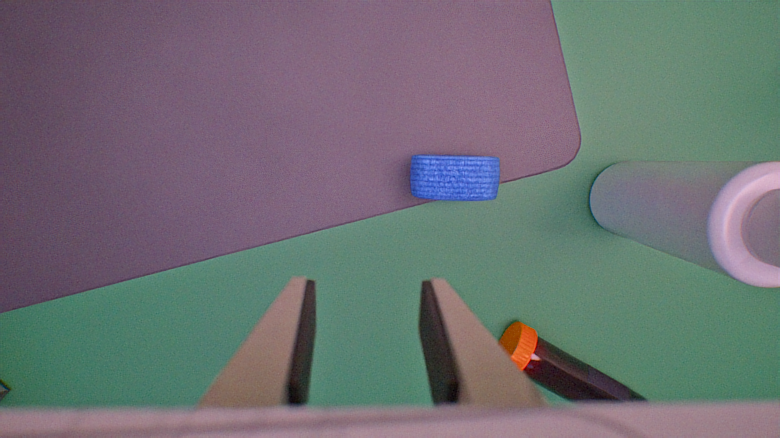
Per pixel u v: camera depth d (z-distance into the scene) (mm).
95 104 345
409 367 356
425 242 345
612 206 291
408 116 334
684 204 214
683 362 345
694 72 323
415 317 352
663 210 230
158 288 360
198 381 366
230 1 332
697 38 321
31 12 340
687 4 319
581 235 339
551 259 342
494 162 291
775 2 315
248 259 354
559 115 328
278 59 335
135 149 347
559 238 340
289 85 336
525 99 328
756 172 188
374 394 360
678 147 329
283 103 338
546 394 353
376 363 357
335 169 341
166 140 345
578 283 343
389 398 360
